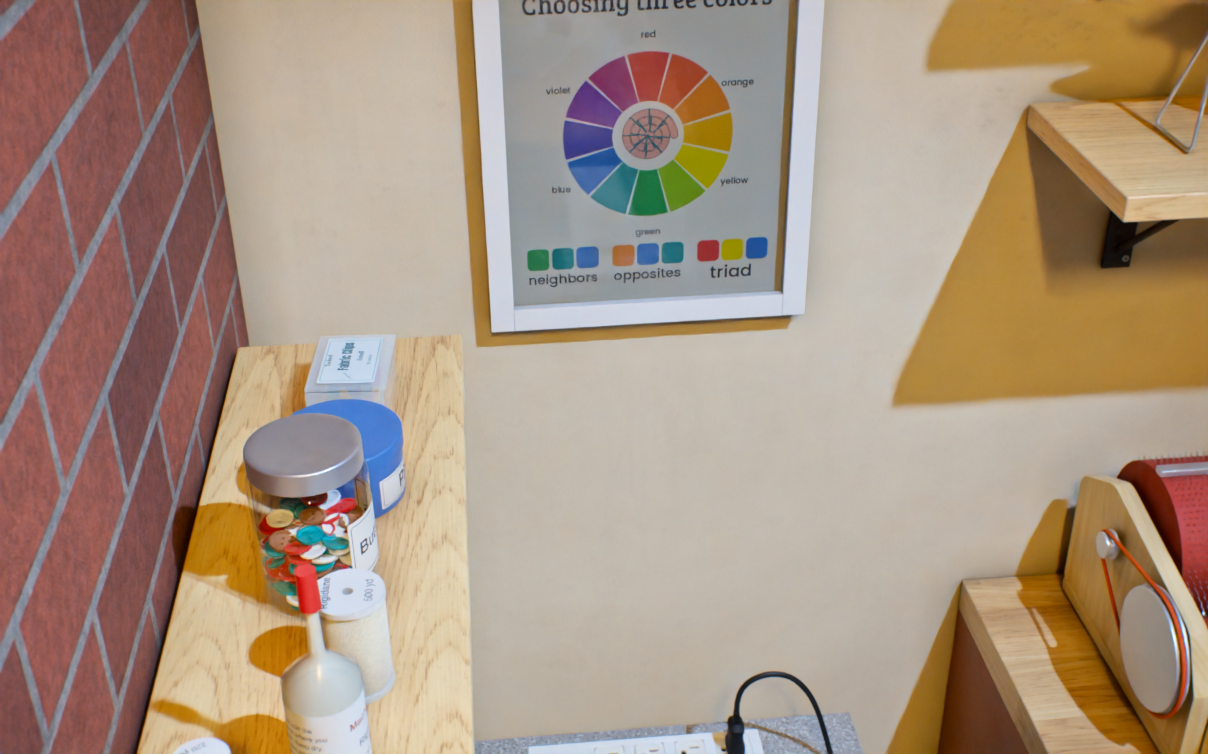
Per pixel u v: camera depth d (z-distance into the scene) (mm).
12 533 672
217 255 1233
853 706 1672
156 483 962
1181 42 1300
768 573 1563
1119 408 1495
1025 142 1336
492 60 1230
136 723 873
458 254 1342
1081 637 1501
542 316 1358
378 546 1023
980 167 1344
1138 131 1244
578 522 1507
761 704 1658
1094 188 1183
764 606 1585
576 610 1565
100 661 804
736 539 1536
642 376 1425
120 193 913
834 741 1547
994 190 1358
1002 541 1569
